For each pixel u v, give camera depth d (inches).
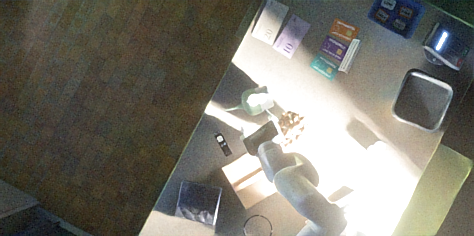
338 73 92.17
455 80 91.82
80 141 130.99
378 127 92.04
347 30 92.11
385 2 91.32
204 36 130.51
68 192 131.02
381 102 92.03
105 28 130.93
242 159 90.33
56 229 126.32
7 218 113.10
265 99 88.17
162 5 130.70
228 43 130.41
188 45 130.57
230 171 90.34
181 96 130.58
